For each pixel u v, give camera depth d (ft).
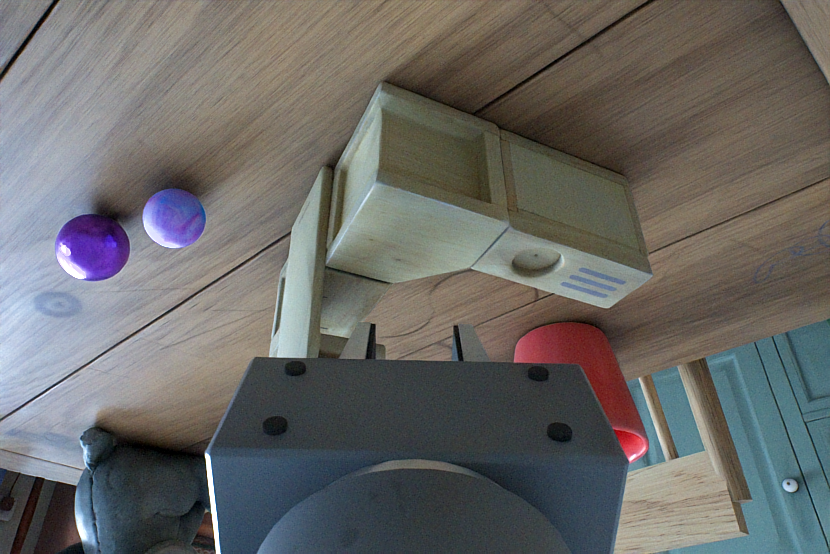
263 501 0.495
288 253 1.453
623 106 1.106
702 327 1.720
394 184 0.934
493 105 1.108
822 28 0.938
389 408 0.537
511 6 0.955
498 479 0.485
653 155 1.201
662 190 1.279
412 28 0.985
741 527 1.852
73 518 8.008
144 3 0.952
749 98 1.091
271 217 1.353
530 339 1.699
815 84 1.067
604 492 0.489
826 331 5.187
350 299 1.164
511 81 1.066
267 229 1.386
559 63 1.037
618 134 1.159
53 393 2.070
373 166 1.011
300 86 1.075
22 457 2.568
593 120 1.132
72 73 1.055
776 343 5.397
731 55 1.022
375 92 1.070
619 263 1.077
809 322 1.697
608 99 1.094
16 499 8.577
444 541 0.370
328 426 0.511
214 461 0.482
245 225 1.375
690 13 0.962
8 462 2.617
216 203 1.317
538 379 0.582
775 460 5.015
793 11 0.915
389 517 0.388
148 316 1.682
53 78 1.063
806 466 4.857
